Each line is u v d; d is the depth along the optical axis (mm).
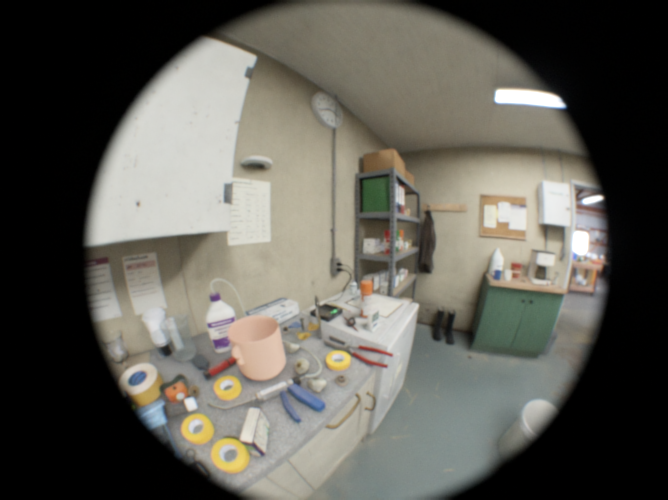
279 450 193
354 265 1486
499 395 826
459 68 555
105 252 219
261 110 632
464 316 1851
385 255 1340
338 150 1159
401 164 1408
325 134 1027
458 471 376
